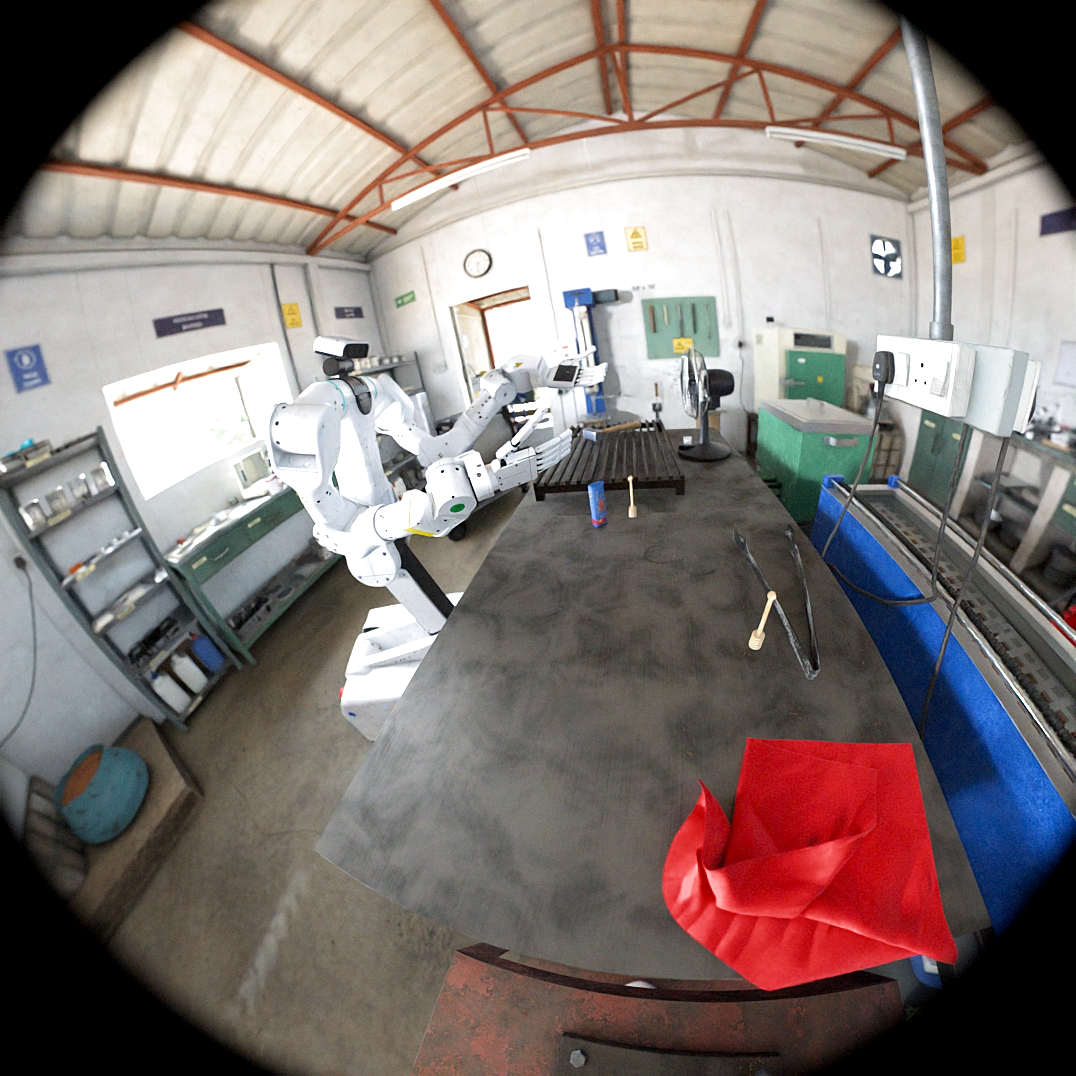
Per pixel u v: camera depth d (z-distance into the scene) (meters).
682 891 0.168
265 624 1.614
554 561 0.706
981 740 0.148
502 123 1.544
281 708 1.215
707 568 0.590
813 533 0.812
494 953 0.217
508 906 0.181
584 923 0.159
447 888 0.197
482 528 2.637
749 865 0.161
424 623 1.011
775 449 1.175
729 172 1.693
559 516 0.883
